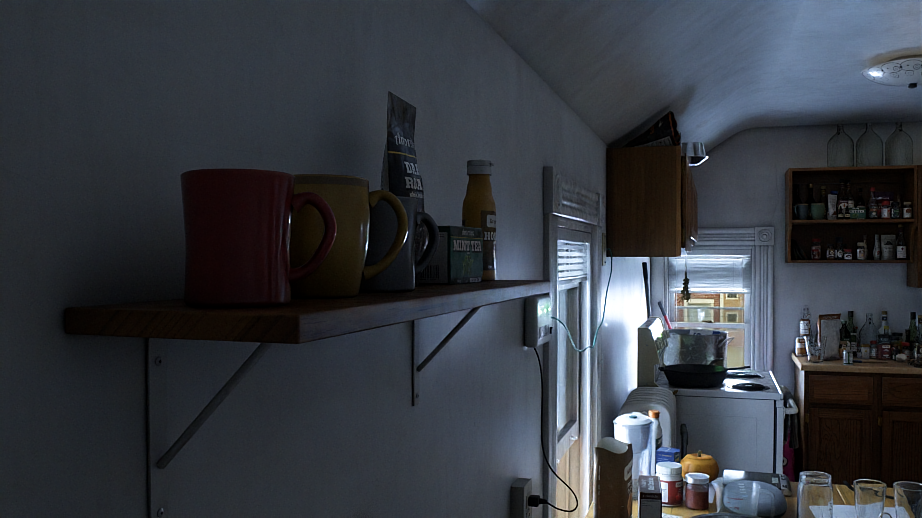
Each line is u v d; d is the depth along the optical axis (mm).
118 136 613
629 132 3405
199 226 560
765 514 2280
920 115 4901
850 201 5159
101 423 596
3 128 510
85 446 580
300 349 888
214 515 732
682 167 3287
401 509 1174
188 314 526
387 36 1122
